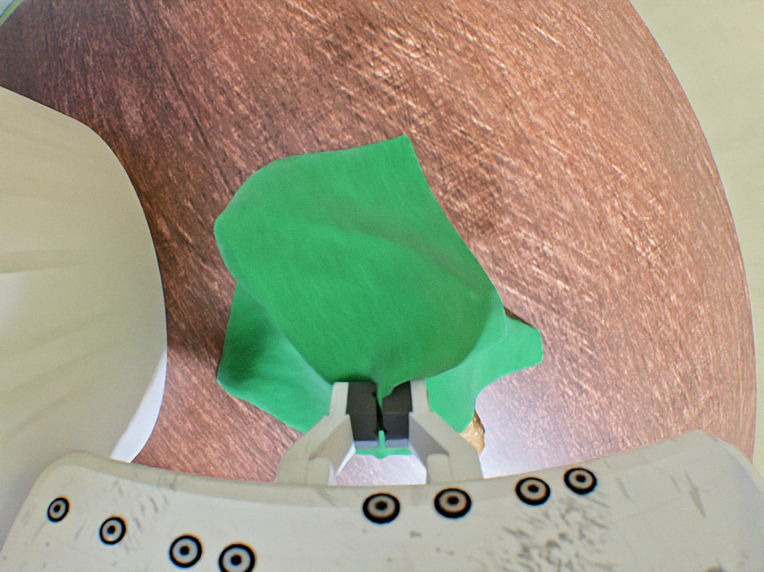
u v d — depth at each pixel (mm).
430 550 55
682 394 188
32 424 71
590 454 190
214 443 180
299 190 133
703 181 170
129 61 150
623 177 168
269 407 166
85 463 68
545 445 187
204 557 52
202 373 175
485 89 161
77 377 97
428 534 58
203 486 68
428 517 61
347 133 162
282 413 166
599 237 172
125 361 131
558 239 172
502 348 165
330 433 94
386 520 60
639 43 157
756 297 232
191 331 172
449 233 157
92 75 150
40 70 145
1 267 66
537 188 168
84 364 102
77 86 150
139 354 143
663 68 159
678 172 169
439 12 154
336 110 160
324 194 137
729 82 161
